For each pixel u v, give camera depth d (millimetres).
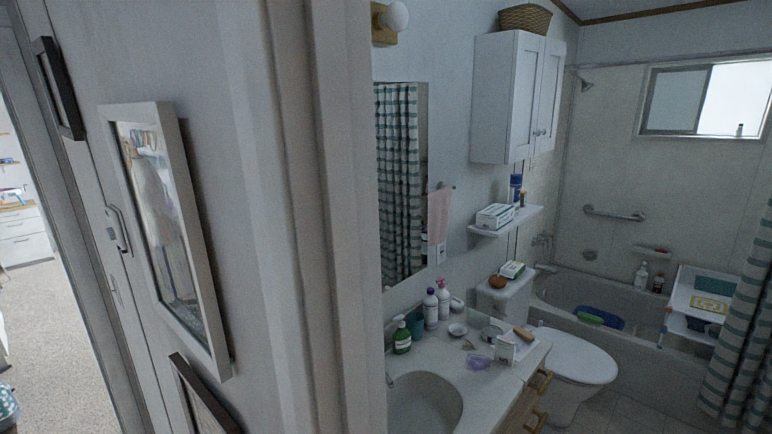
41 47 799
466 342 1476
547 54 1673
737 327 1668
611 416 2067
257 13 251
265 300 360
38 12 858
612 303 2729
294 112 280
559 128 2574
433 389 1333
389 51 1187
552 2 2082
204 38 328
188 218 423
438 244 1650
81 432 2087
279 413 446
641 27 2286
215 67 328
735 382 1801
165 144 391
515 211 1940
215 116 354
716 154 2193
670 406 2044
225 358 495
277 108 274
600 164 2624
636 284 2606
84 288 1299
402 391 1333
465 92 1580
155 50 417
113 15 487
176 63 386
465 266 1907
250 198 324
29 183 4490
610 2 2144
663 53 2247
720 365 1758
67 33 707
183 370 671
